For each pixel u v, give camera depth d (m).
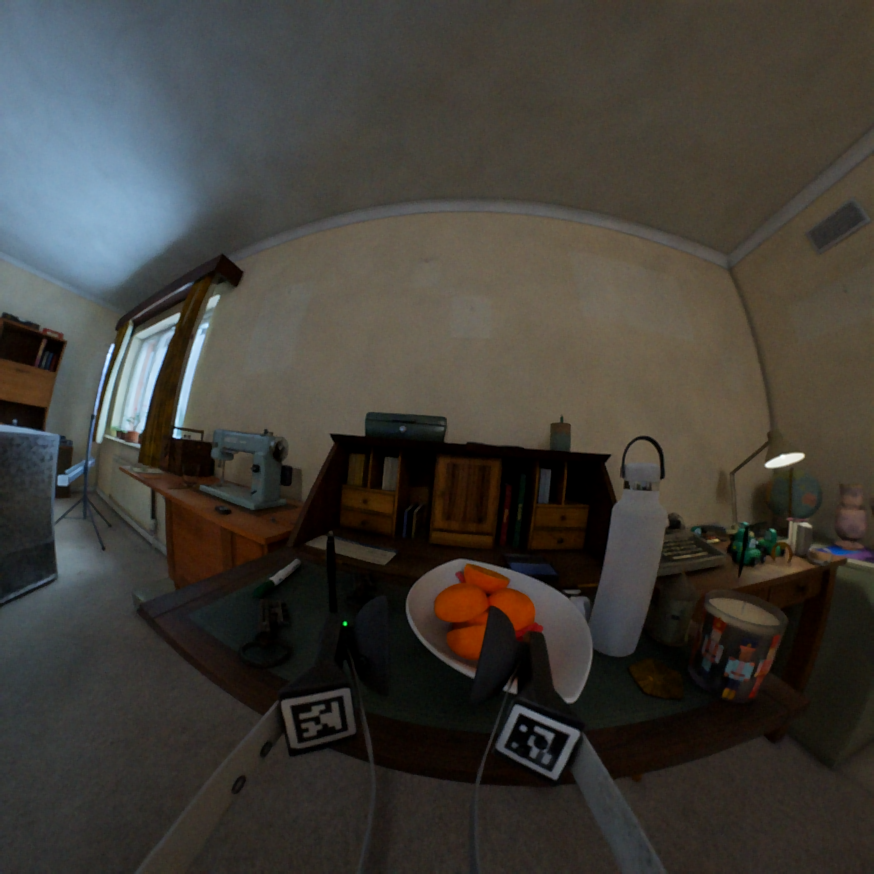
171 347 1.062
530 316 0.919
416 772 0.086
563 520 0.598
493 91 0.431
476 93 0.448
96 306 1.268
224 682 0.116
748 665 0.069
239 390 1.112
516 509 0.674
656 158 0.472
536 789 0.265
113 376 1.397
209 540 0.518
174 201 0.721
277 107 0.446
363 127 0.605
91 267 0.876
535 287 0.932
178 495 0.571
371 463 0.714
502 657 0.056
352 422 0.974
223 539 0.505
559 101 0.411
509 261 0.968
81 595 0.440
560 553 0.573
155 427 0.998
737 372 0.703
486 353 0.927
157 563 0.975
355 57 0.317
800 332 0.420
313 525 0.564
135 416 1.411
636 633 0.175
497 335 0.930
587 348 0.866
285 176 0.802
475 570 0.297
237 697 0.113
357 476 0.733
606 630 0.194
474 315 0.955
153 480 0.637
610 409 0.823
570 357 0.873
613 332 0.853
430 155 0.756
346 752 0.095
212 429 1.120
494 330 0.934
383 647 0.057
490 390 0.907
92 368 1.380
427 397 0.939
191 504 0.533
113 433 1.443
